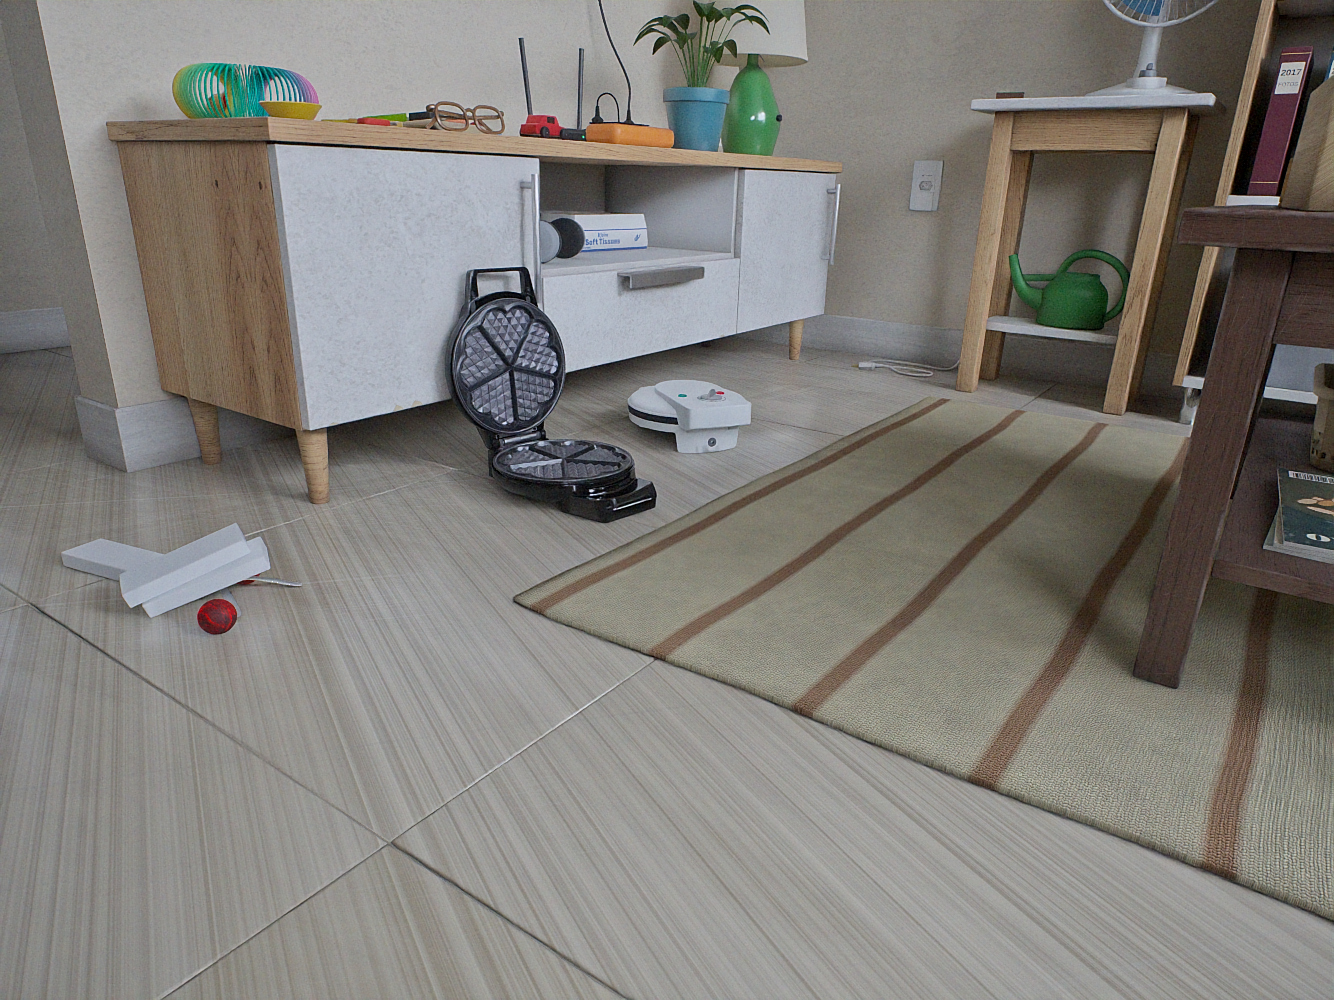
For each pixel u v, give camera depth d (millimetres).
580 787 678
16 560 1037
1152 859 621
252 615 925
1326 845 628
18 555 1051
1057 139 1795
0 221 2097
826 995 510
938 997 511
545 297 1447
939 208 2231
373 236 1157
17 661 828
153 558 1009
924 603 985
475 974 517
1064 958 539
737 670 832
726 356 2382
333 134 1068
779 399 1920
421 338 1258
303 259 1083
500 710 774
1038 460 1521
